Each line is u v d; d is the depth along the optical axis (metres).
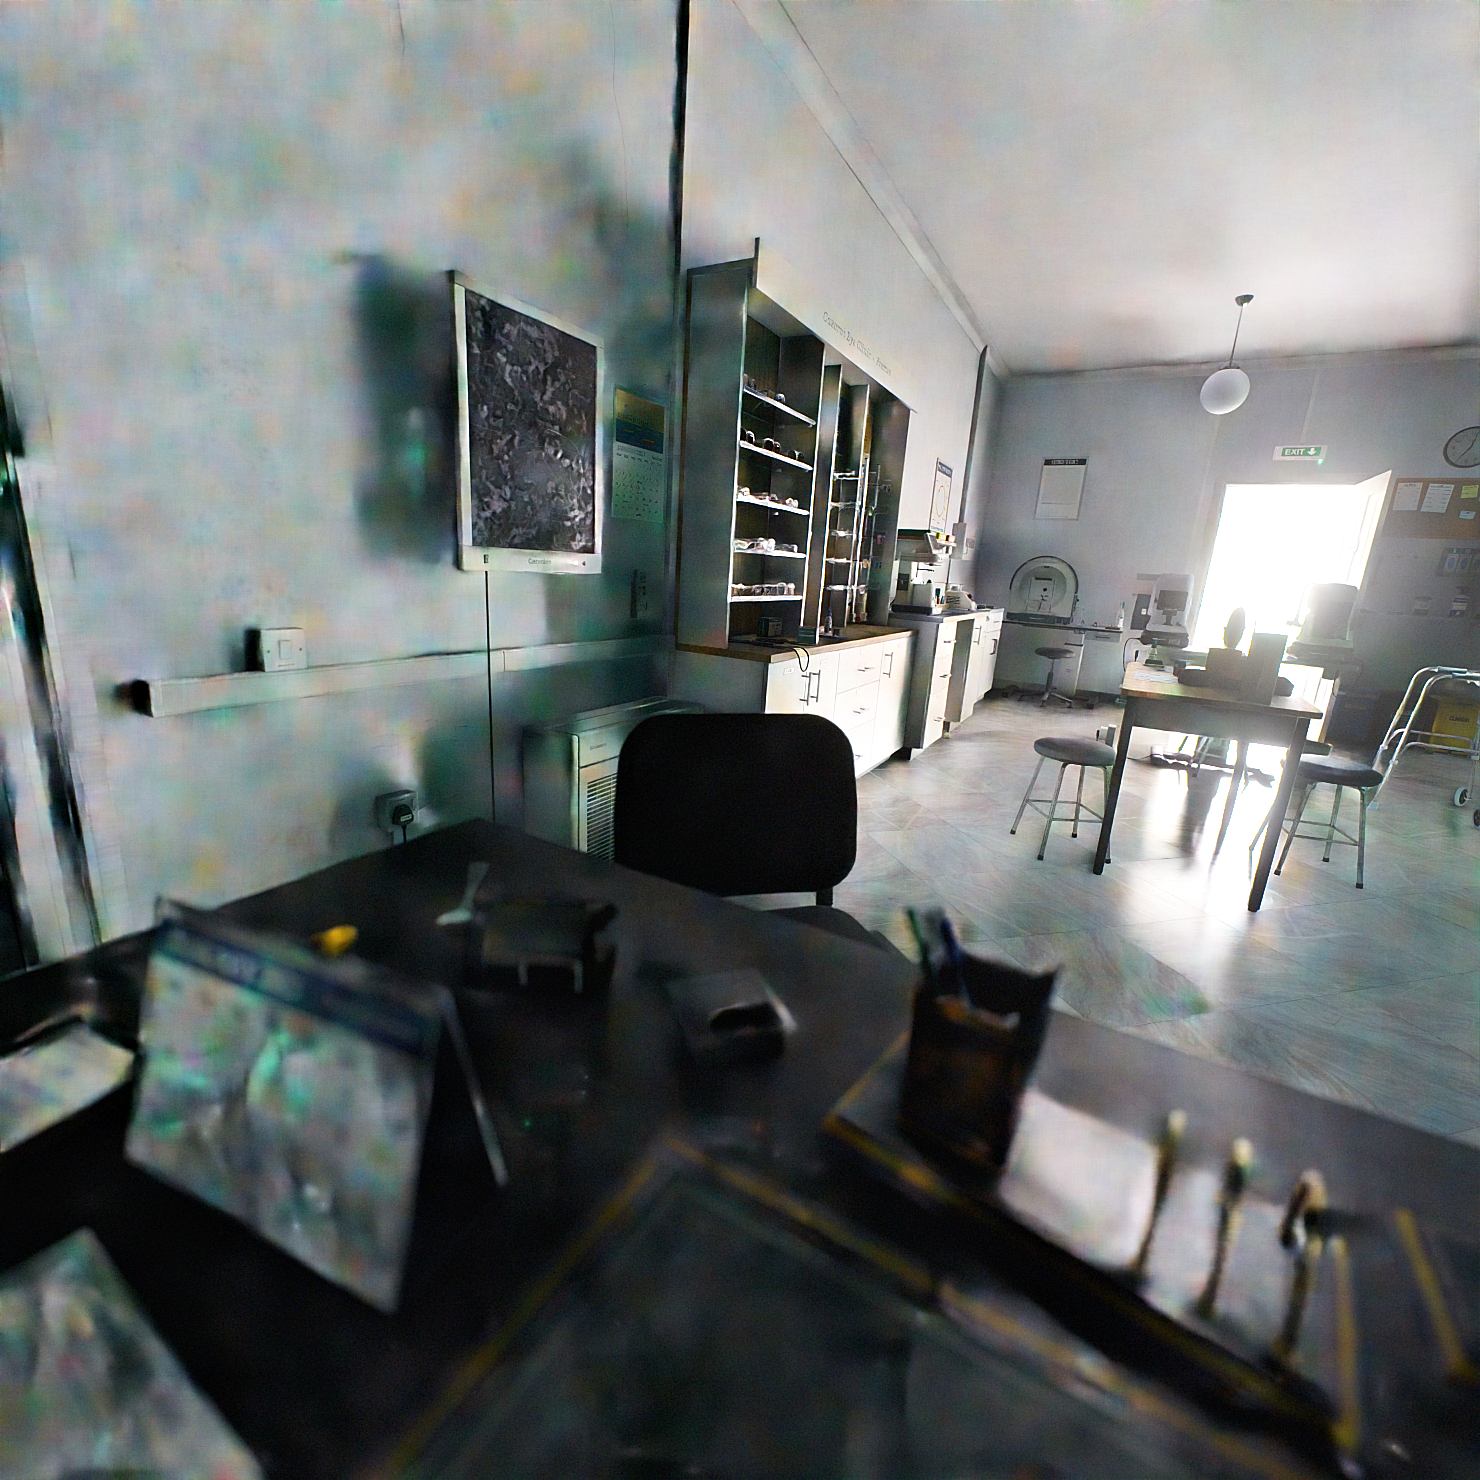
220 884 1.448
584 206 1.964
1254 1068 1.676
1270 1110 0.495
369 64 1.419
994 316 5.253
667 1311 0.323
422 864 0.795
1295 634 9.242
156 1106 0.388
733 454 2.409
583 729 2.076
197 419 1.275
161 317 1.205
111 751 1.251
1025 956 2.117
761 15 2.472
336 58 1.366
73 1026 0.475
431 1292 0.340
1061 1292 0.357
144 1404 0.288
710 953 0.651
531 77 1.746
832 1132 0.442
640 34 2.030
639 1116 0.455
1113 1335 0.339
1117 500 6.553
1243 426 5.991
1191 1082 0.519
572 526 2.042
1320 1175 0.442
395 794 1.746
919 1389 0.298
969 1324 0.328
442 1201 0.386
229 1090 0.368
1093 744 2.875
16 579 1.100
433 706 1.821
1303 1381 0.308
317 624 1.527
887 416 3.936
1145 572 6.546
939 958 0.447
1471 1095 1.628
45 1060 0.441
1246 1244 0.372
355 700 1.633
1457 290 4.326
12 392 1.054
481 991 0.574
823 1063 0.515
